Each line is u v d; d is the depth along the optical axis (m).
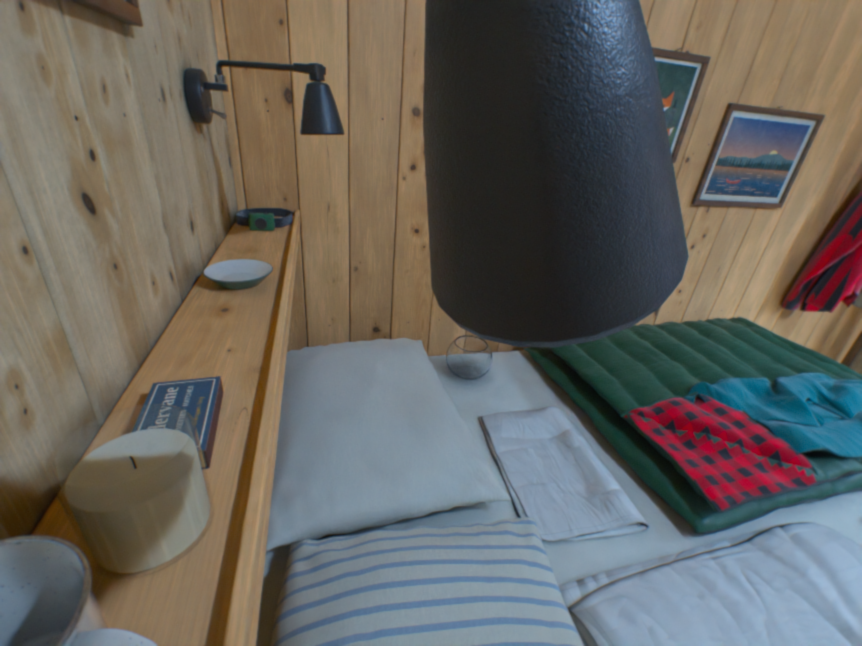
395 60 1.045
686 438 0.997
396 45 1.030
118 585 0.264
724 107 1.327
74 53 0.374
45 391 0.315
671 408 1.043
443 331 1.467
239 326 0.574
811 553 0.783
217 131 0.912
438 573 0.603
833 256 1.606
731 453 0.952
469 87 0.078
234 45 0.953
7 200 0.285
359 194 1.176
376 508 0.763
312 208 1.163
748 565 0.777
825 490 0.966
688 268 1.610
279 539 0.704
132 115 0.488
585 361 1.265
